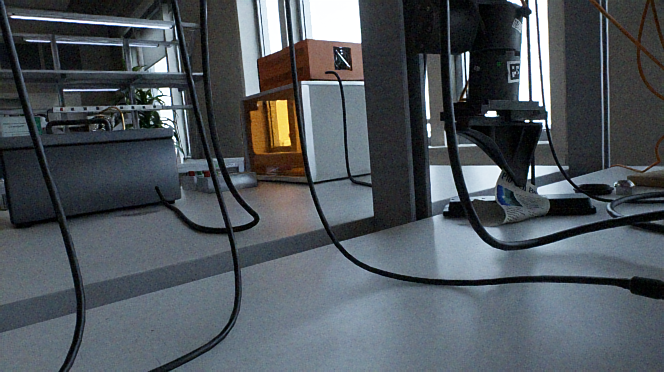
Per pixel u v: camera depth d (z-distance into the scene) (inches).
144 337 10.32
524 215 18.72
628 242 14.58
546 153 74.38
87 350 9.85
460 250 15.40
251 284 13.61
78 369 8.99
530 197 20.18
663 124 60.77
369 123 22.40
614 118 65.67
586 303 10.12
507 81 18.51
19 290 14.92
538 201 19.55
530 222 18.70
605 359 7.72
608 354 7.87
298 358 8.74
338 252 16.51
